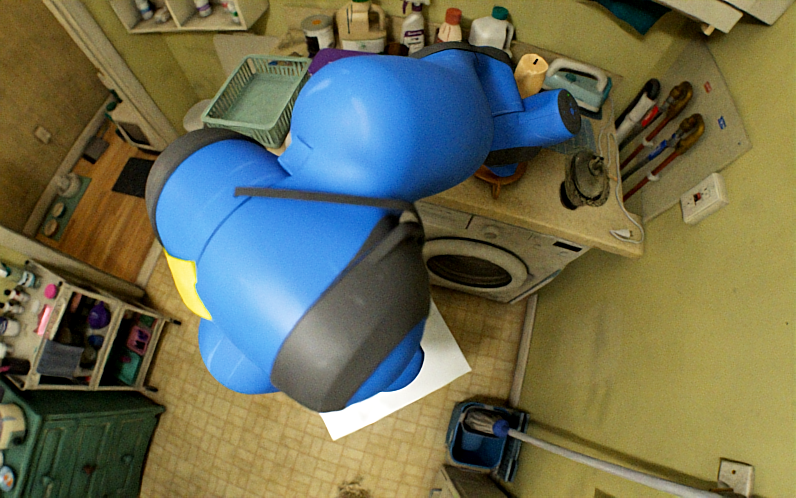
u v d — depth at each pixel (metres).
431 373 0.787
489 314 1.640
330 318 0.137
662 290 0.675
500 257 1.065
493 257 1.064
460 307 1.656
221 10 1.046
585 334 1.005
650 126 0.822
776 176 0.385
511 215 0.827
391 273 0.152
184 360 1.542
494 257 1.064
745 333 0.402
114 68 1.090
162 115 1.469
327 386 0.137
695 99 0.615
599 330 0.925
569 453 0.694
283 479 1.336
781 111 0.374
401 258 0.159
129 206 1.899
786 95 0.362
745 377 0.376
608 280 0.951
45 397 0.830
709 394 0.442
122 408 1.126
